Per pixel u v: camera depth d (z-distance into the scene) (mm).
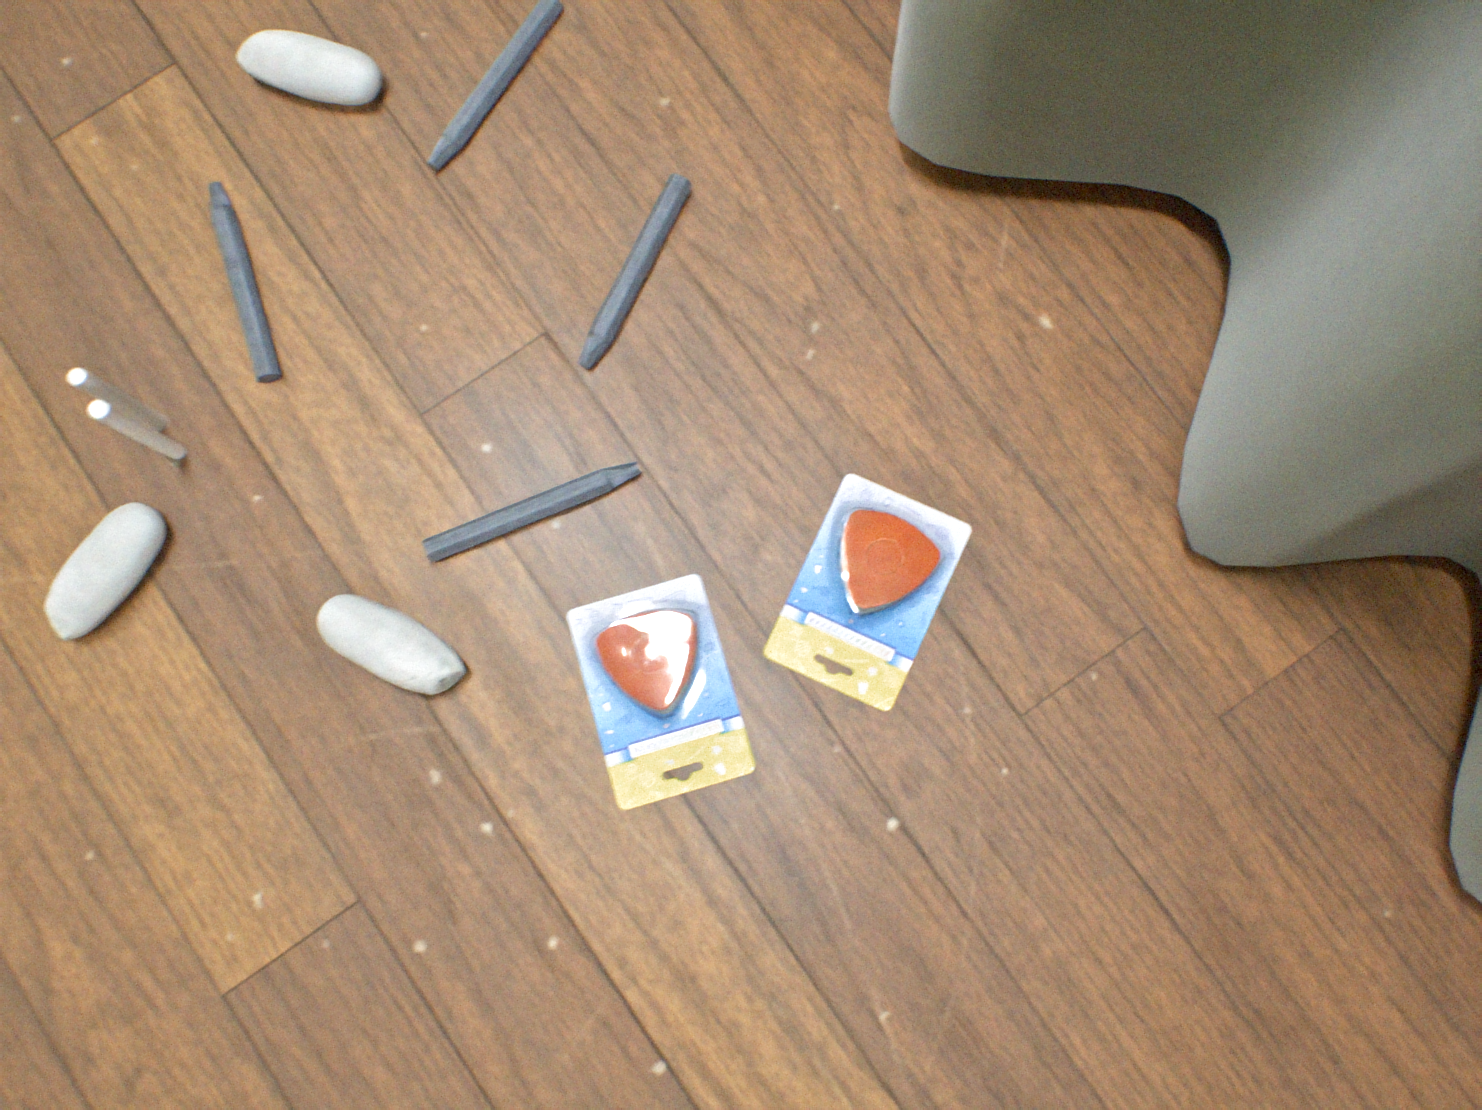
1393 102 481
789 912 644
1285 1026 631
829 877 646
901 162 706
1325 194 538
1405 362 408
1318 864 643
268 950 645
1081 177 666
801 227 701
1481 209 368
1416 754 651
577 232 703
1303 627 662
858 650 663
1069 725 656
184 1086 635
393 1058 636
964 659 662
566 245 702
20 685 668
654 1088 631
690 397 687
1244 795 649
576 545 675
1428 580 665
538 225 704
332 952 644
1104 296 692
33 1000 643
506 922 645
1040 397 684
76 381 610
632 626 656
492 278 700
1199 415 639
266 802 657
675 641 655
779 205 704
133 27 727
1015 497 675
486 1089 633
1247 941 638
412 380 691
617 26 722
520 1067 634
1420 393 404
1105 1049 631
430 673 639
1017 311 692
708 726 658
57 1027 641
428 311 697
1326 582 666
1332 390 459
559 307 696
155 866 653
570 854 650
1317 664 659
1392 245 433
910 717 658
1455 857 611
